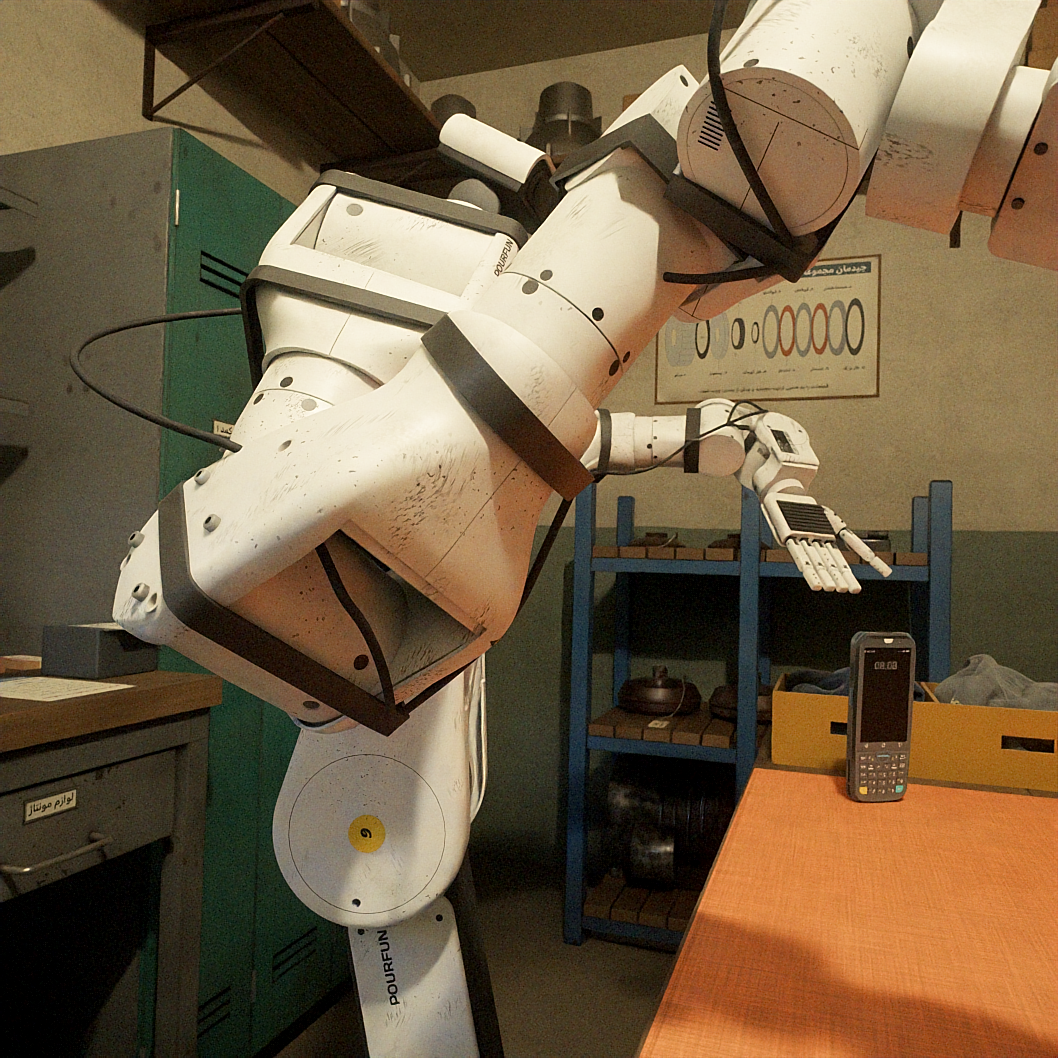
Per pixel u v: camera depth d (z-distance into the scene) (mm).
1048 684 1208
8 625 1555
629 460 1269
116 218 1509
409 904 684
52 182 1561
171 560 366
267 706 1727
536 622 3090
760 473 1241
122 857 1451
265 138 2437
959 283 2678
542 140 2715
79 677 1282
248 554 343
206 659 385
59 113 1794
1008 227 345
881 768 1008
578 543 2459
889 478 2723
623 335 393
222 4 1924
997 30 319
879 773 1008
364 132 2488
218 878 1597
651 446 1262
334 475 337
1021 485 2601
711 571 2338
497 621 398
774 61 318
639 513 2982
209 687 1328
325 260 501
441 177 2779
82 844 1126
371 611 414
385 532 350
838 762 1179
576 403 385
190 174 1499
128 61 1965
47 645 1305
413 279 537
